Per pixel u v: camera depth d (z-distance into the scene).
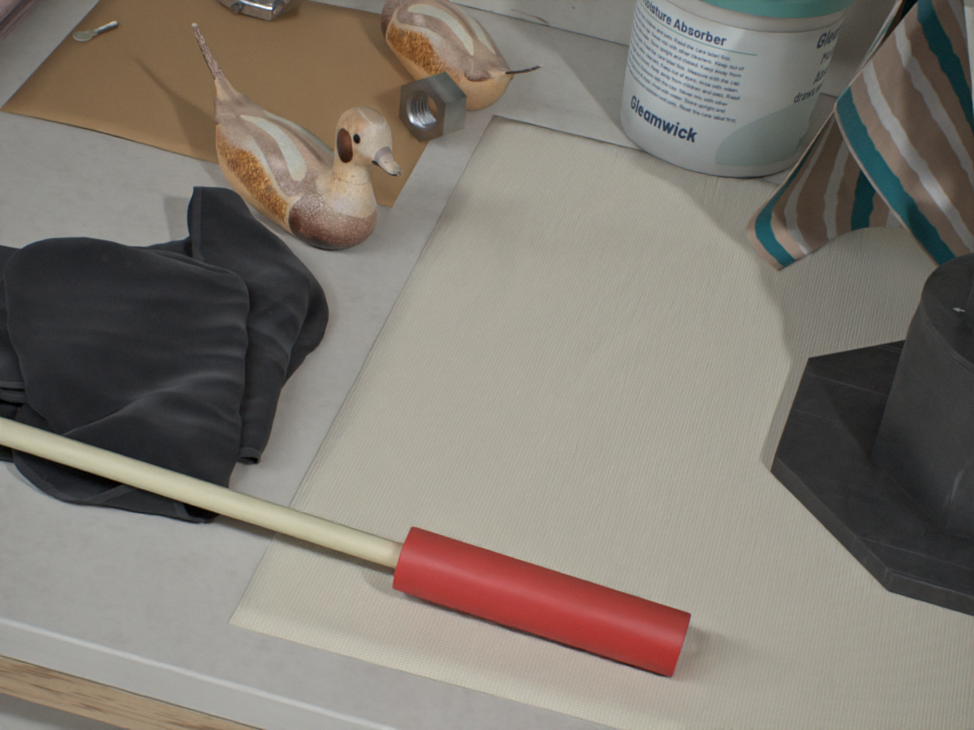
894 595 1.004
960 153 1.142
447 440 1.047
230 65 1.302
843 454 1.066
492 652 0.935
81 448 0.955
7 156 1.189
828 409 1.094
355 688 0.908
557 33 1.396
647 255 1.202
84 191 1.173
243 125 1.179
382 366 1.086
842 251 1.235
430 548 0.935
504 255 1.181
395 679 0.915
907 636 0.983
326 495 1.001
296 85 1.293
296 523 0.946
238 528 0.976
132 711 0.919
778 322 1.169
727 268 1.204
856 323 1.179
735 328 1.159
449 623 0.946
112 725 0.966
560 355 1.116
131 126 1.228
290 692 0.901
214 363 1.032
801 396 1.100
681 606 0.977
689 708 0.926
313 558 0.966
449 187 1.230
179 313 1.051
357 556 0.947
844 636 0.977
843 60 1.368
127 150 1.212
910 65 1.105
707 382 1.116
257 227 1.131
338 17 1.366
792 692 0.943
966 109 1.138
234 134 1.178
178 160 1.211
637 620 0.927
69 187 1.174
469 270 1.165
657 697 0.928
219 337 1.045
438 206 1.212
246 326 1.069
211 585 0.944
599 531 1.010
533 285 1.162
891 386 1.118
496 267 1.171
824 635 0.975
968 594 0.996
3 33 1.282
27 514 0.963
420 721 0.898
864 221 1.246
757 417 1.098
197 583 0.944
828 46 1.260
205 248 1.119
